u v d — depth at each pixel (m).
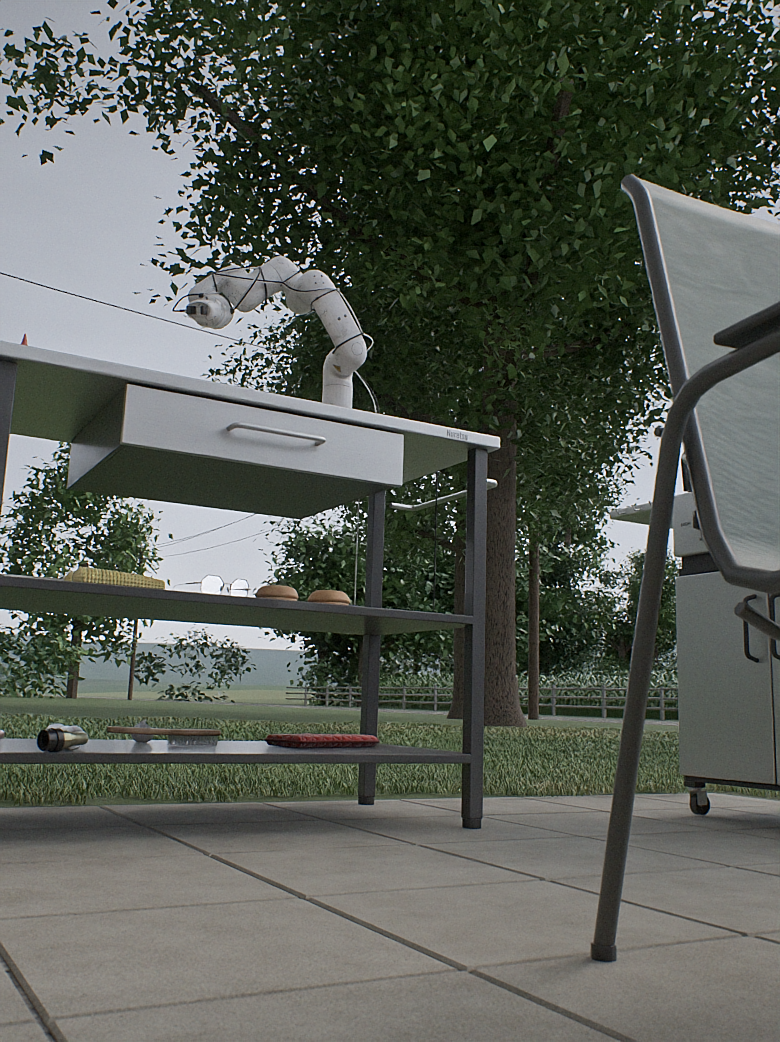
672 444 1.055
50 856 1.612
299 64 12.032
